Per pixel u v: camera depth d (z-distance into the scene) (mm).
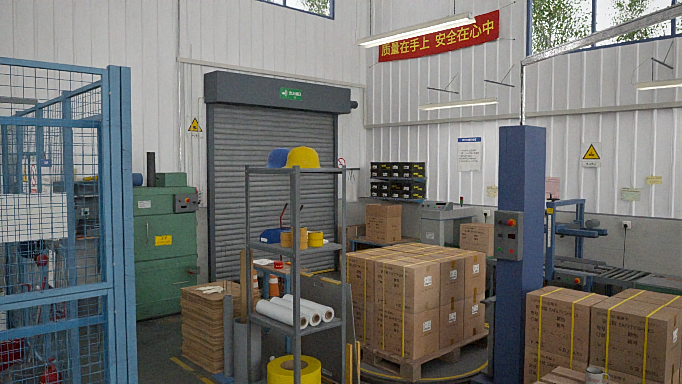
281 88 7239
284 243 3525
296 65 7853
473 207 7236
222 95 6612
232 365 4235
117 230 2528
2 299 2208
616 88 5845
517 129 3721
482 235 6521
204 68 6829
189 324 4599
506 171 3800
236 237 7202
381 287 4305
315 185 8163
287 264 5017
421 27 3997
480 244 6547
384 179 8488
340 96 8018
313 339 4241
